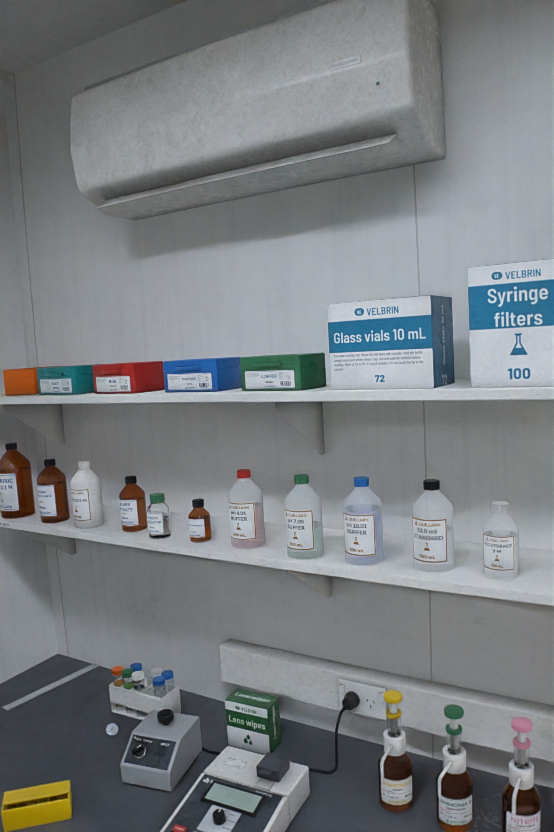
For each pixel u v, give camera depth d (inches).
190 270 64.89
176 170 55.83
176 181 57.26
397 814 50.87
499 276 41.49
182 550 57.45
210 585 68.65
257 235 60.47
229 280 62.67
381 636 59.05
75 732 65.03
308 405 56.96
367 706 58.02
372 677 58.27
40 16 61.94
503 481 51.74
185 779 56.86
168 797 54.55
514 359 41.64
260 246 60.46
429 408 54.14
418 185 52.24
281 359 50.79
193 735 59.10
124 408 71.79
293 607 63.59
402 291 54.07
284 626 64.43
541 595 42.05
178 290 65.97
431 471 54.72
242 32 51.13
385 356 46.12
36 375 68.81
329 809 52.00
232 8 58.80
